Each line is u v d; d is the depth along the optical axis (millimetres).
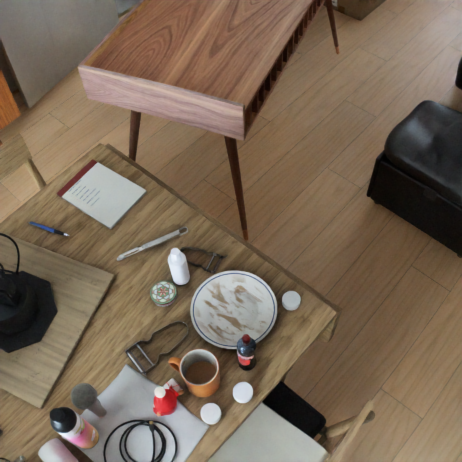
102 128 2632
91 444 1052
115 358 1188
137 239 1362
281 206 2318
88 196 1435
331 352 1946
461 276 2088
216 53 1747
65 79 2867
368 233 2222
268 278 1284
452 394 1824
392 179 2074
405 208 2136
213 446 1071
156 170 2461
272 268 1298
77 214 1414
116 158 1517
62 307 1249
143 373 1150
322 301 1272
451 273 2098
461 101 2645
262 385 1140
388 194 2155
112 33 1803
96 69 1693
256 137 2546
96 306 1250
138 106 1756
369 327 1992
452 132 2020
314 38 2962
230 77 1675
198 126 1715
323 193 2346
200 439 1080
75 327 1219
